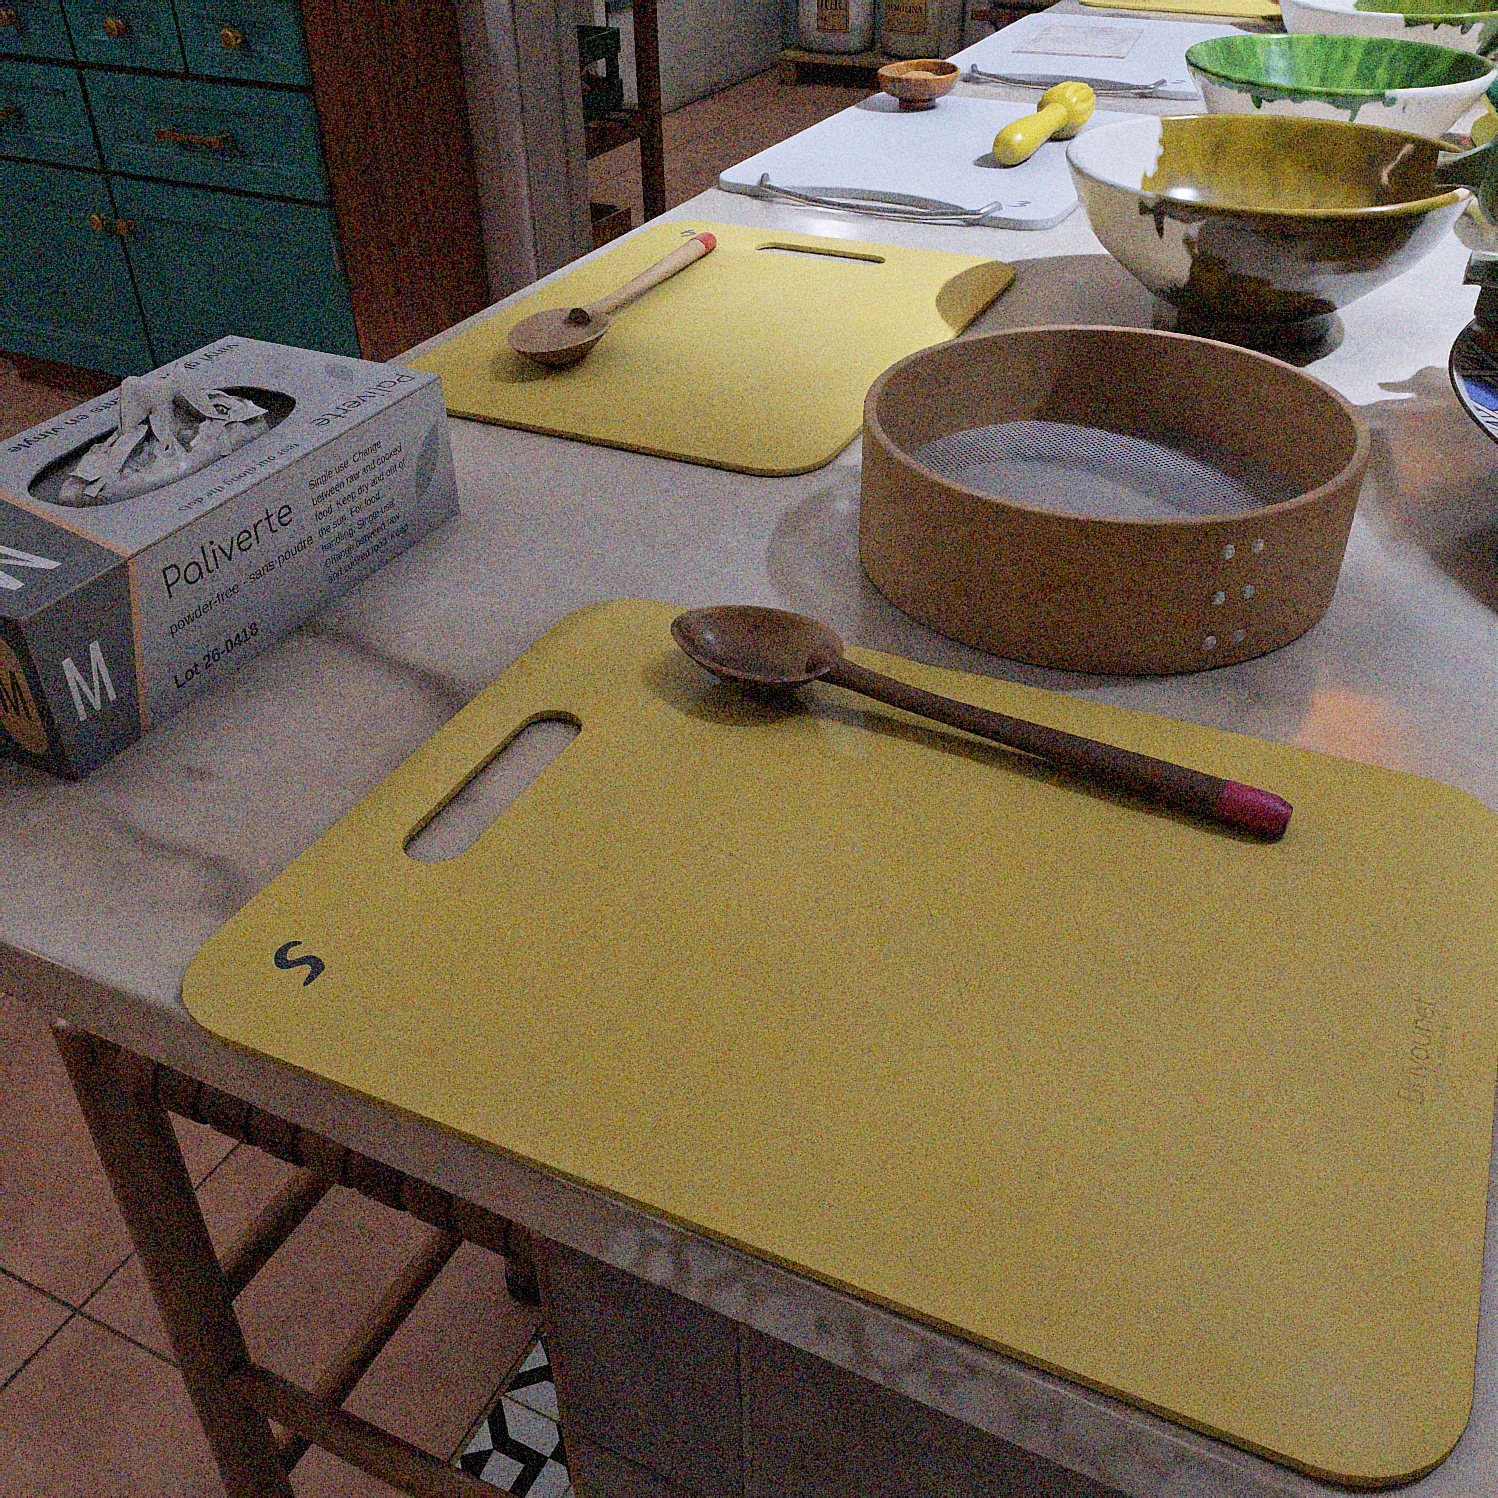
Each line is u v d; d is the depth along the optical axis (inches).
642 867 17.06
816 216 38.84
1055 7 64.00
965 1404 12.66
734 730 19.30
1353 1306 12.33
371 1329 44.78
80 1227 57.64
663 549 23.79
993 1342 12.14
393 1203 27.42
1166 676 20.55
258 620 21.12
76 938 16.45
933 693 19.03
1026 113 46.68
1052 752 18.20
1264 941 15.93
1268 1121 13.93
